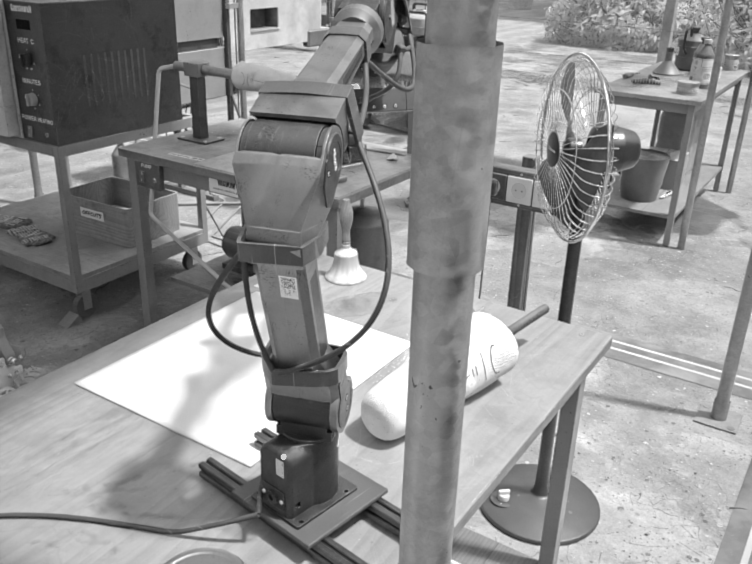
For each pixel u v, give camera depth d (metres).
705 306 3.363
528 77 8.798
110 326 3.042
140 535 0.869
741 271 3.735
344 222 1.481
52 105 2.705
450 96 0.447
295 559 0.842
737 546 2.017
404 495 0.583
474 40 0.440
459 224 0.477
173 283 3.426
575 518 2.067
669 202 4.161
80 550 0.845
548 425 2.031
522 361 1.251
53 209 3.663
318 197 0.668
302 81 0.720
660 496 2.199
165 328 1.320
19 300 3.230
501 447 1.038
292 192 0.666
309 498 0.861
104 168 5.022
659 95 3.808
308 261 0.689
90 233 3.339
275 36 7.429
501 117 6.792
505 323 1.372
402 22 0.968
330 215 2.304
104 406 1.100
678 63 4.576
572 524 2.048
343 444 1.034
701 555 1.991
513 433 1.068
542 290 3.468
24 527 0.875
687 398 2.678
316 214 0.677
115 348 1.252
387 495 0.943
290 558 0.843
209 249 3.801
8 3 2.655
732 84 4.266
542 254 3.864
